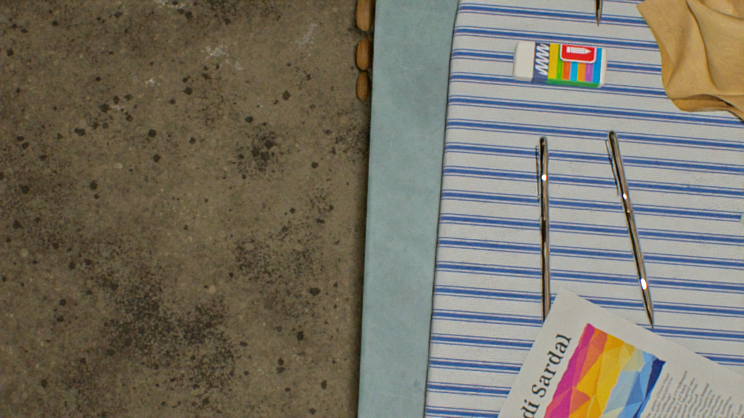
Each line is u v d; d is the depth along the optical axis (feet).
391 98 3.400
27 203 6.133
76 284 6.098
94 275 6.102
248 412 6.046
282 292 6.101
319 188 6.149
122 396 6.049
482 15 3.088
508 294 3.025
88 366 6.061
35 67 6.195
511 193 3.048
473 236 3.037
